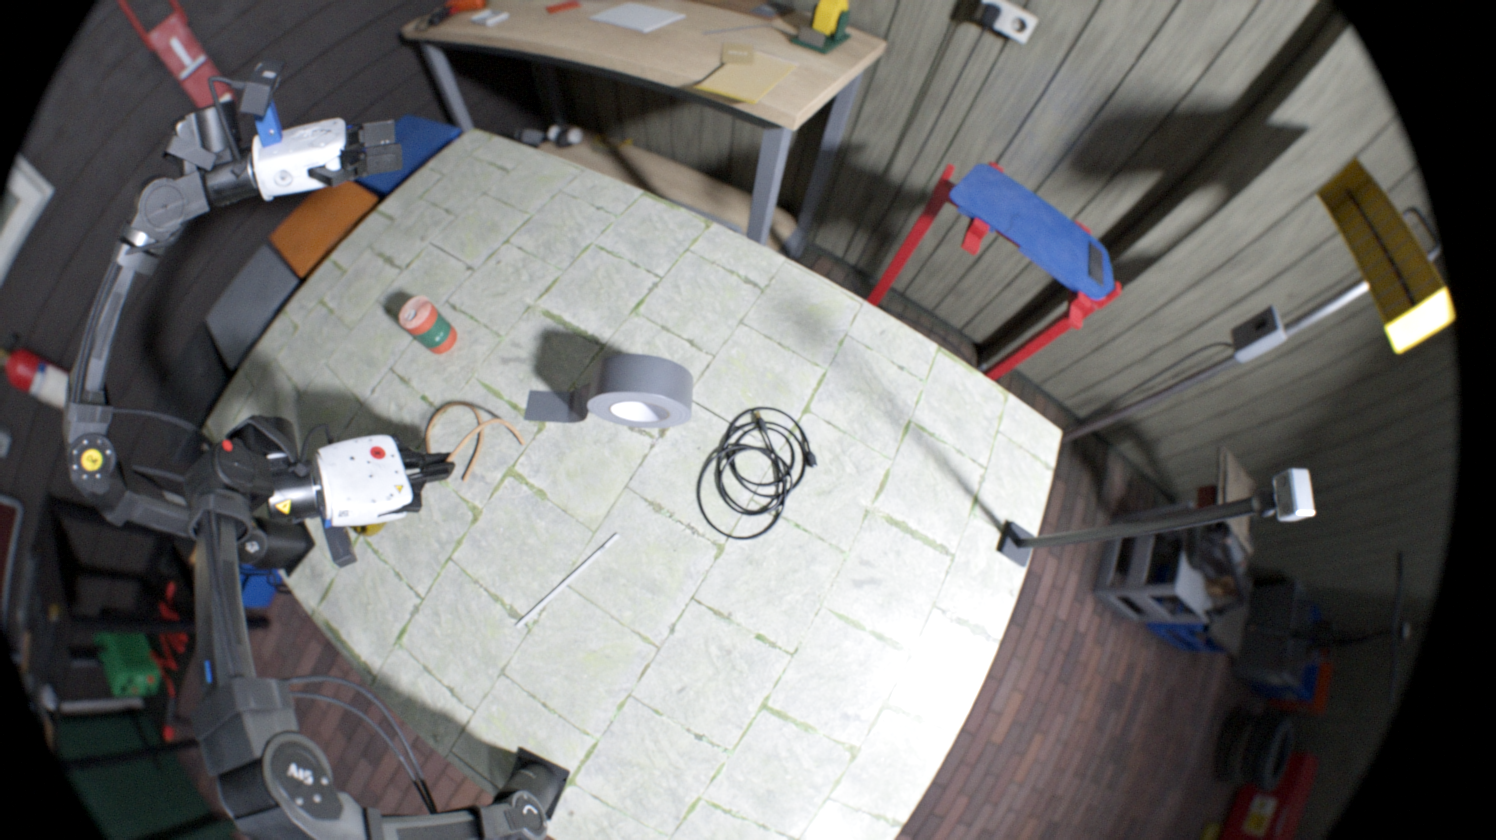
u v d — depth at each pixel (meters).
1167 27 0.370
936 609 0.541
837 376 0.659
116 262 0.142
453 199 0.761
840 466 0.609
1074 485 1.373
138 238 0.157
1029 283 1.165
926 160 1.058
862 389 0.654
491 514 0.553
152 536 0.720
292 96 0.729
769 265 0.728
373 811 0.178
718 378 0.646
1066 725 1.043
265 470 0.276
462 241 0.720
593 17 0.765
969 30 0.677
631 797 0.432
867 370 0.667
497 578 0.524
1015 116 0.788
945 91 0.849
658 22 0.754
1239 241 0.561
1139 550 1.091
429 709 0.447
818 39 0.712
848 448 0.619
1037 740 1.029
